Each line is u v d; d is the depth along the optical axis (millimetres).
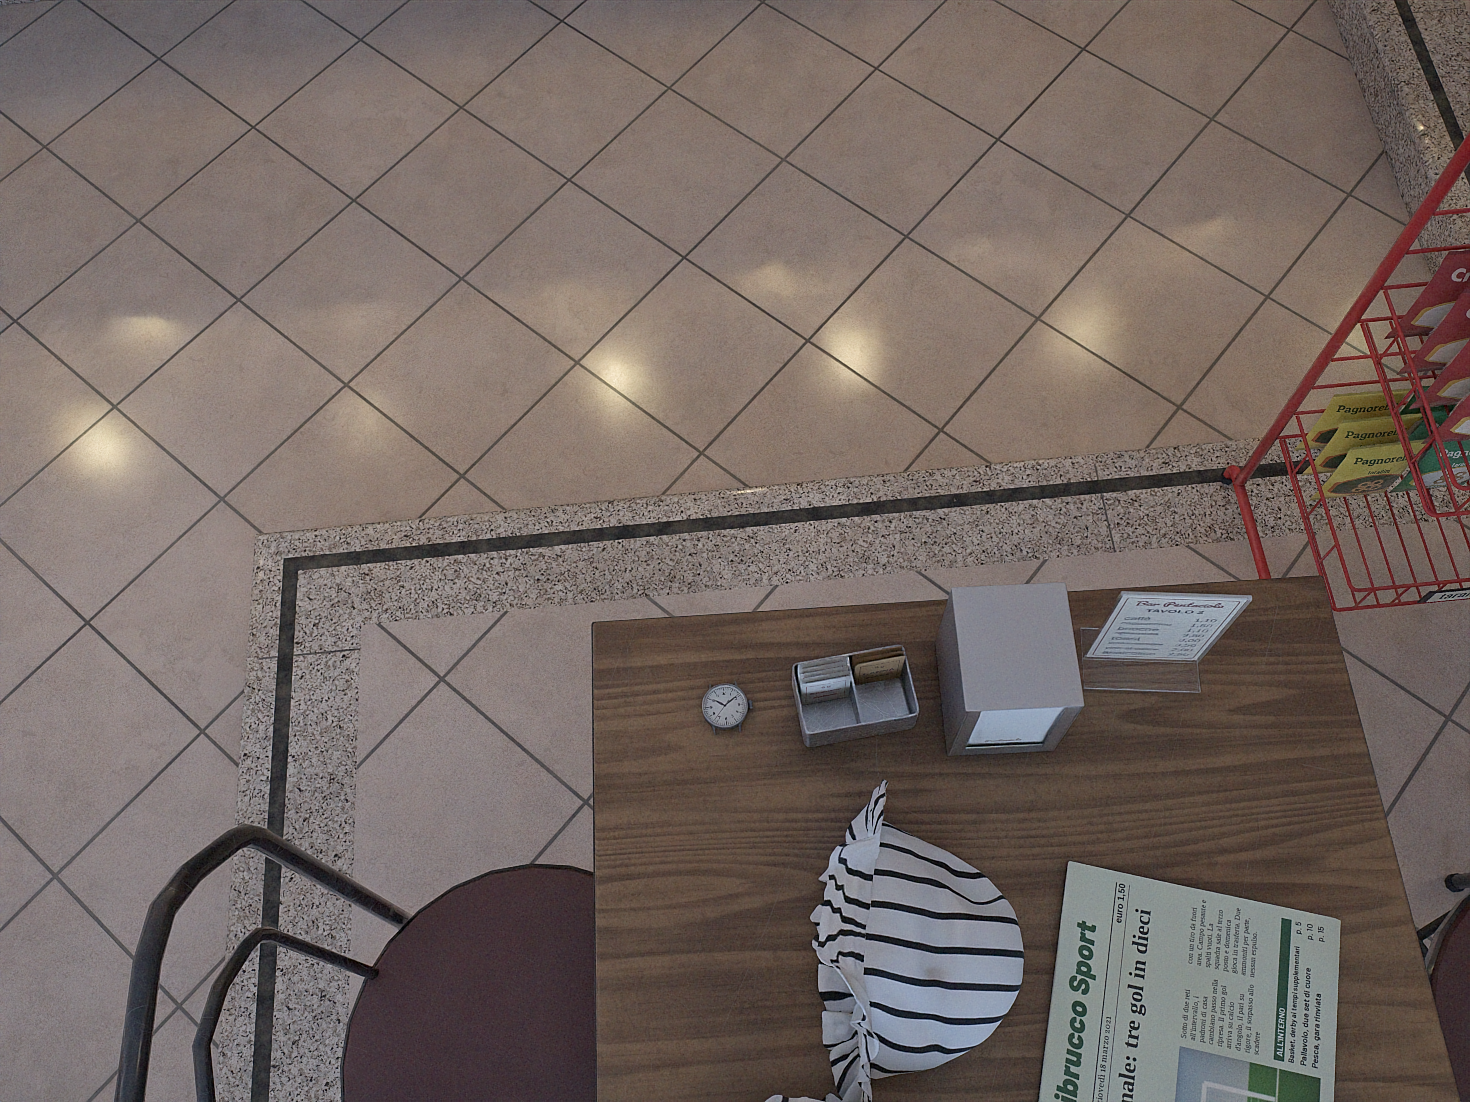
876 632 1238
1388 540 2059
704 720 1208
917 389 2365
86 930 2016
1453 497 1539
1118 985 1094
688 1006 1104
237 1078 1787
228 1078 1788
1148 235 2489
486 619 2057
